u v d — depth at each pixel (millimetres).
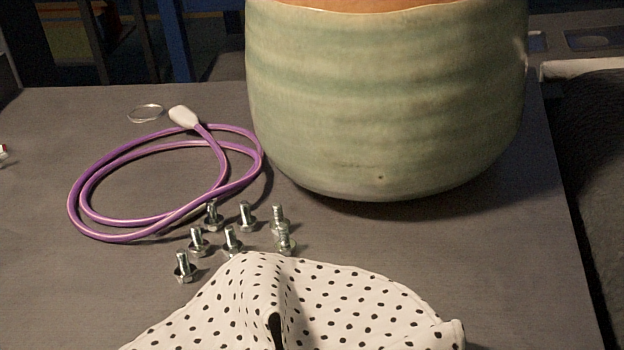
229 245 421
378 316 365
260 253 395
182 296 399
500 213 431
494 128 413
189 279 408
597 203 441
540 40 2385
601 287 393
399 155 398
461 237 415
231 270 386
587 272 413
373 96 383
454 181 420
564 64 594
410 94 382
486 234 415
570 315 355
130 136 572
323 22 375
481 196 447
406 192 416
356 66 378
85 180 514
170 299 398
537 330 349
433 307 370
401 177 406
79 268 433
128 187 505
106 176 522
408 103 383
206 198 439
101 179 519
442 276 389
